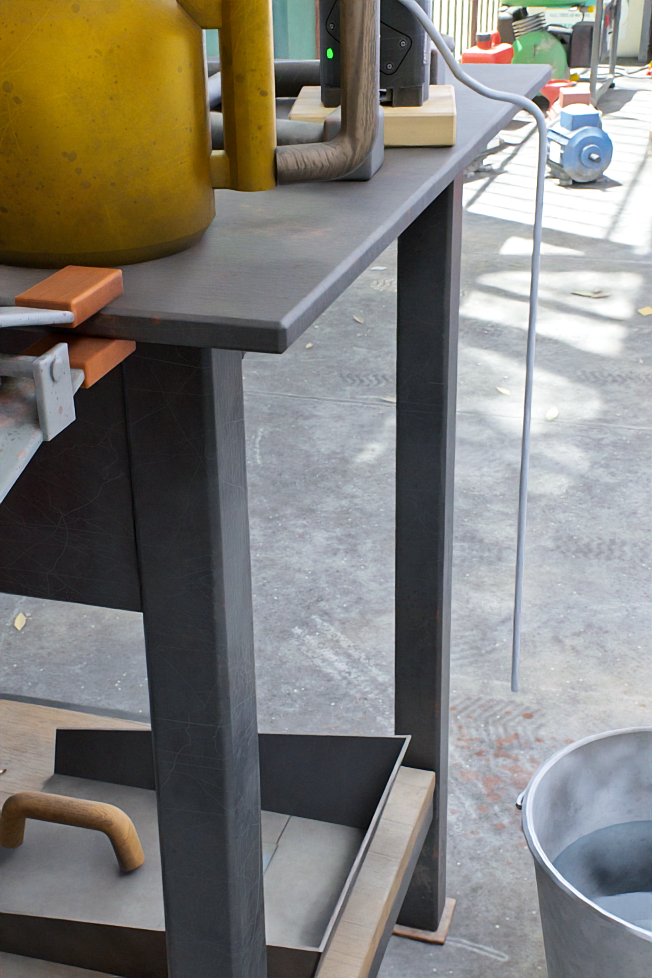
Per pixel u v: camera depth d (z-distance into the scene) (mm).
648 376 2526
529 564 1879
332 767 1100
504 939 1248
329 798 1104
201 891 675
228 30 554
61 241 538
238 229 602
